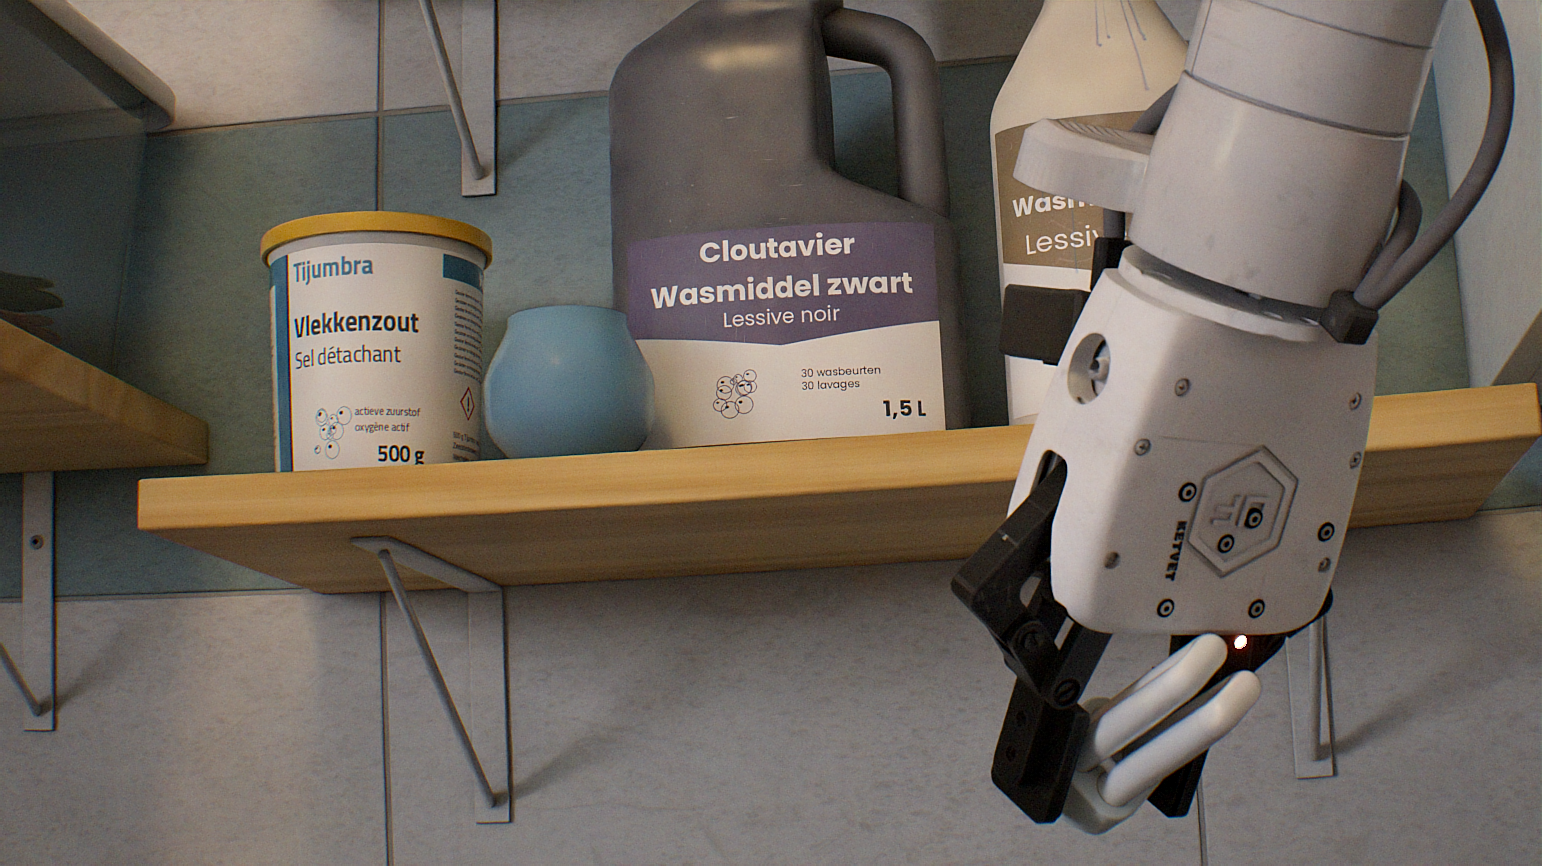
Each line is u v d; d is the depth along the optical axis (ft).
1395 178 2.296
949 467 3.127
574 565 3.704
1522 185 3.206
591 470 3.173
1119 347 2.281
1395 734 3.711
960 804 3.750
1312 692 3.574
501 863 3.792
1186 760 2.332
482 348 4.031
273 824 3.843
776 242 3.488
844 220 3.497
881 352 3.445
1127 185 2.433
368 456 3.458
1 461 3.940
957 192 4.023
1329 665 3.751
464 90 4.149
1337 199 2.245
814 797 3.775
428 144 4.140
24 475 4.040
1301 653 3.751
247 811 3.853
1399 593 3.771
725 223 3.502
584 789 3.813
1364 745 3.711
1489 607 3.750
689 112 3.555
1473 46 3.538
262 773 3.868
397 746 3.860
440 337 3.555
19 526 4.027
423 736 3.861
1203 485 2.308
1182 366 2.261
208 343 4.083
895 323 3.461
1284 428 2.335
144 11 4.268
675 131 3.553
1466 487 3.454
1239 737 3.735
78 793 3.887
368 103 4.173
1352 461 2.412
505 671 3.874
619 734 3.832
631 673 3.858
